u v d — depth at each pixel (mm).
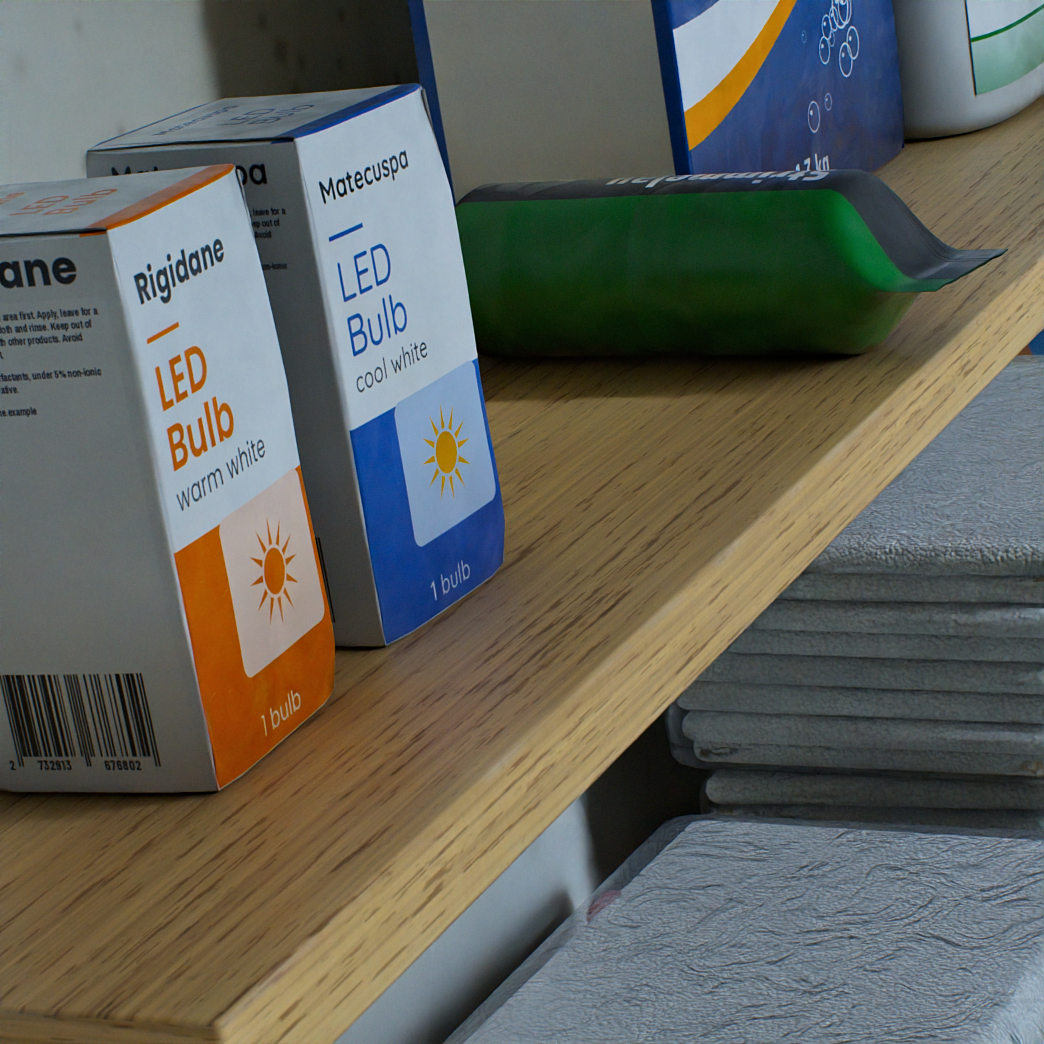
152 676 609
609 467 800
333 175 662
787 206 854
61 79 953
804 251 848
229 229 622
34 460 601
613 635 672
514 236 898
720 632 712
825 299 848
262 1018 525
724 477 775
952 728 1210
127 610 606
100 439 595
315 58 1096
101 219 590
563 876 1276
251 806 606
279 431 639
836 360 870
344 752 627
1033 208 1021
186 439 603
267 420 634
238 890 567
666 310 876
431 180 698
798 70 1057
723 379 869
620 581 707
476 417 716
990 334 902
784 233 851
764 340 868
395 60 1150
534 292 896
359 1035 1118
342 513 677
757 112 1028
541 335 904
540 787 624
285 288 663
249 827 596
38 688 620
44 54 945
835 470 782
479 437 717
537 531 755
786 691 1243
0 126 924
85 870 587
